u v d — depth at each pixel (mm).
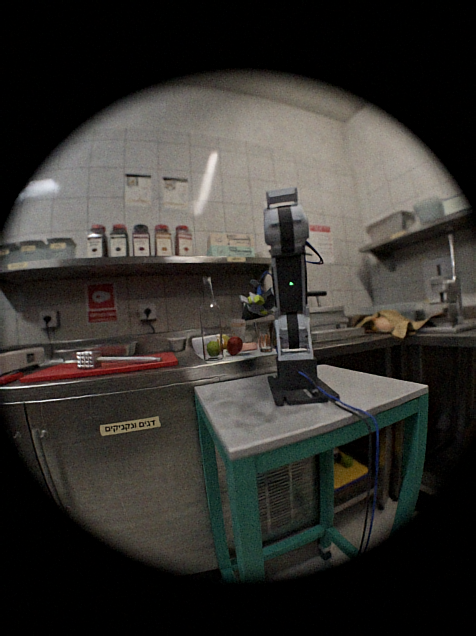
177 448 622
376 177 1640
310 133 1664
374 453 1190
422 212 1352
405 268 1537
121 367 631
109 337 1155
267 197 439
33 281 1034
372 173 1667
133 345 1038
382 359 964
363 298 1792
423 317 1420
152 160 1260
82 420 542
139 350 1205
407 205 1446
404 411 413
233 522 316
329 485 742
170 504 609
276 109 1563
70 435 529
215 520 605
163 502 603
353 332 1006
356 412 367
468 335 692
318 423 344
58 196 1085
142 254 1065
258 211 1489
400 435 991
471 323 883
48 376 554
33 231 1044
